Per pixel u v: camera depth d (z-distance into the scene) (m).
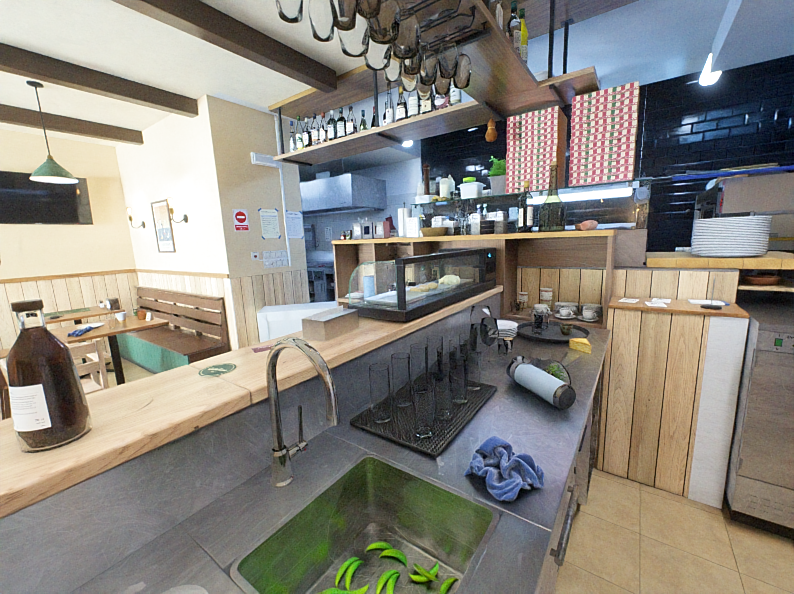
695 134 3.543
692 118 3.536
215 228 3.255
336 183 5.596
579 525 1.641
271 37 2.193
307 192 6.037
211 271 3.441
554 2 1.820
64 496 0.528
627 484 1.893
